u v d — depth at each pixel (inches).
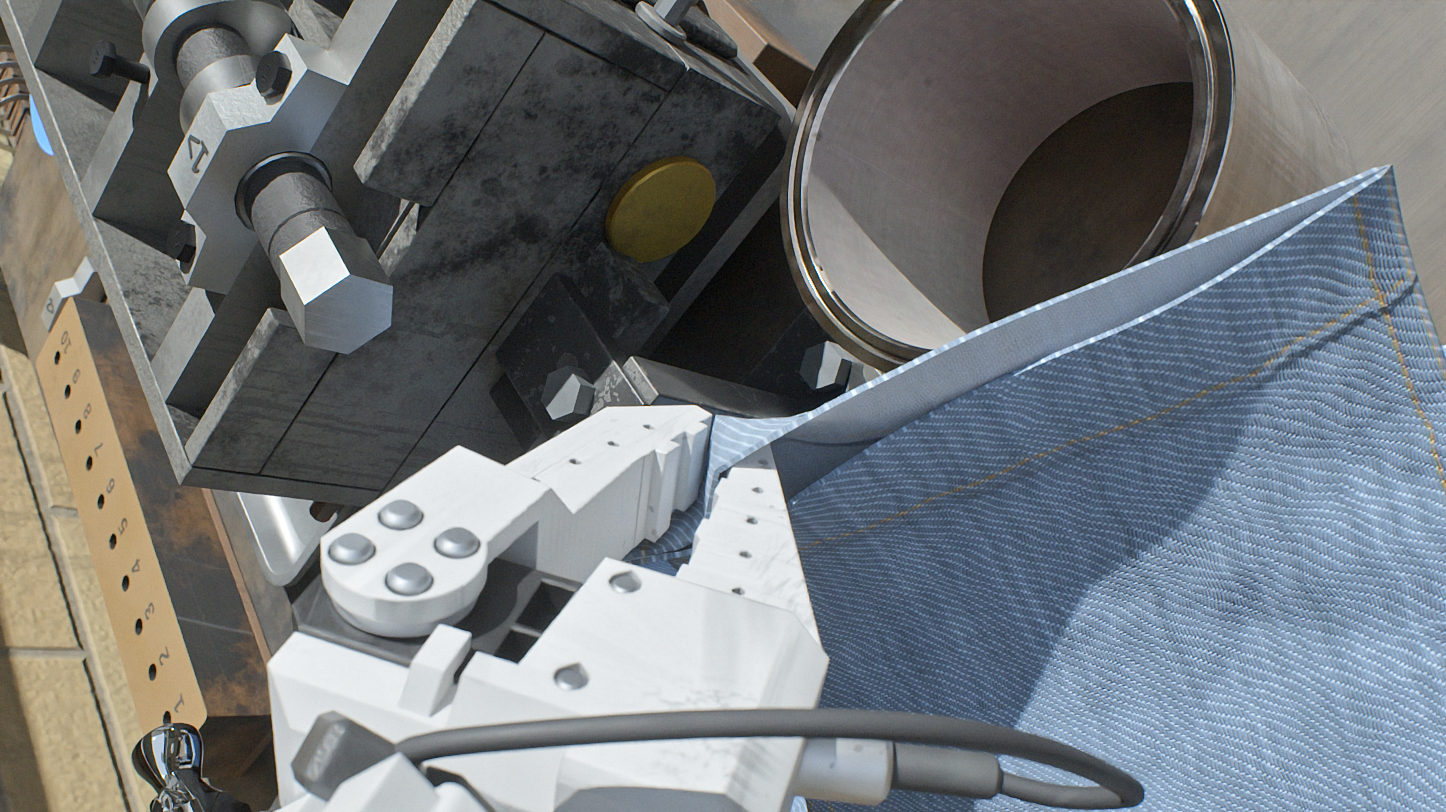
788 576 7.36
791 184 11.87
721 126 13.62
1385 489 8.58
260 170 12.63
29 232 33.59
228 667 22.68
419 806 4.85
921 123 12.64
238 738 22.65
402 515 6.82
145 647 23.42
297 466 14.63
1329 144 11.05
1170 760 9.65
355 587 6.39
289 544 23.11
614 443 8.54
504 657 6.68
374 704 6.20
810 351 15.11
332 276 11.69
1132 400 8.33
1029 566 9.35
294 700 6.29
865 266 12.28
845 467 8.53
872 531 9.19
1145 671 9.51
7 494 30.45
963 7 11.50
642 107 12.92
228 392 13.43
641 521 8.76
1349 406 8.38
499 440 15.98
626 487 8.34
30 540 29.84
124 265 15.90
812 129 11.76
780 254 16.24
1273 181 9.88
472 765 6.01
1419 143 11.38
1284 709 9.18
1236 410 8.37
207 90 13.15
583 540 7.95
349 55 12.43
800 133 11.86
